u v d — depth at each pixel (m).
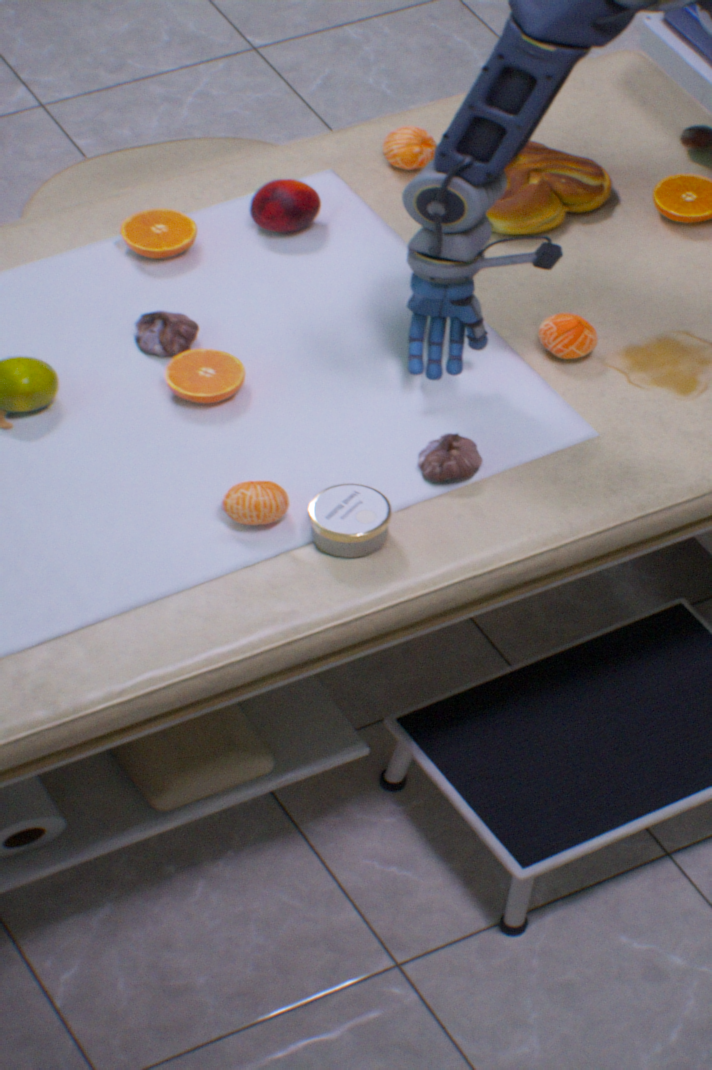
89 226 2.341
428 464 2.121
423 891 2.584
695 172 2.435
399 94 3.469
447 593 2.077
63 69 3.472
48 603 2.027
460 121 1.935
